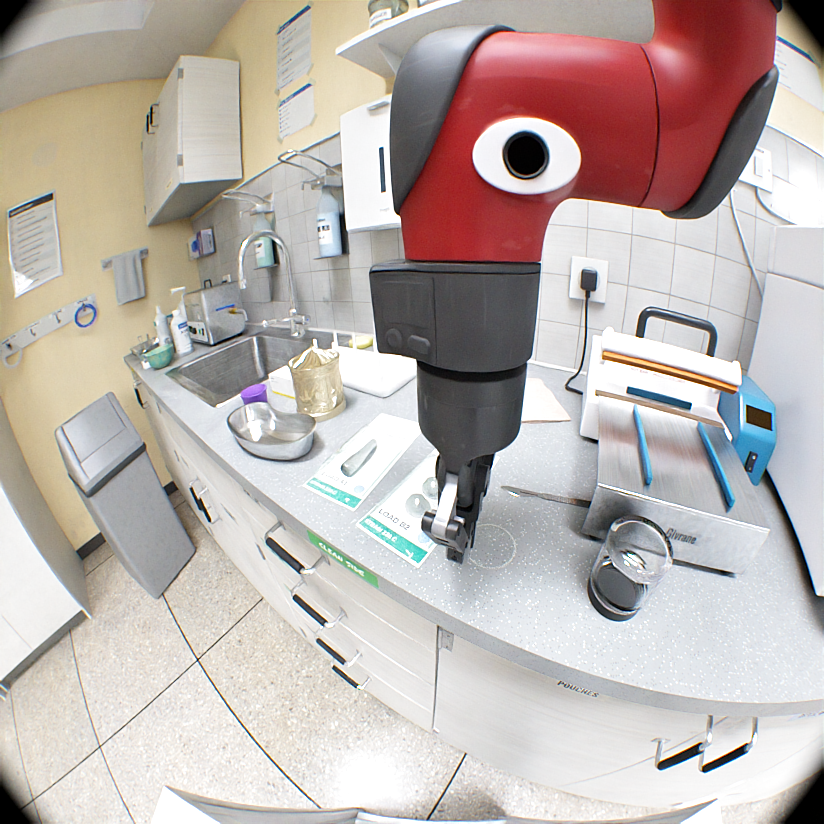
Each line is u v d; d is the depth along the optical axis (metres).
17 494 0.574
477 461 0.211
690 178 0.078
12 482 0.556
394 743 0.678
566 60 0.073
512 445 0.440
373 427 0.467
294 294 1.006
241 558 0.945
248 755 0.585
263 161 0.952
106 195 0.934
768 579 0.156
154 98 0.916
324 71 0.666
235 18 0.684
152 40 0.550
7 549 0.442
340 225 0.866
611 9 0.206
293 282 0.992
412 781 0.570
